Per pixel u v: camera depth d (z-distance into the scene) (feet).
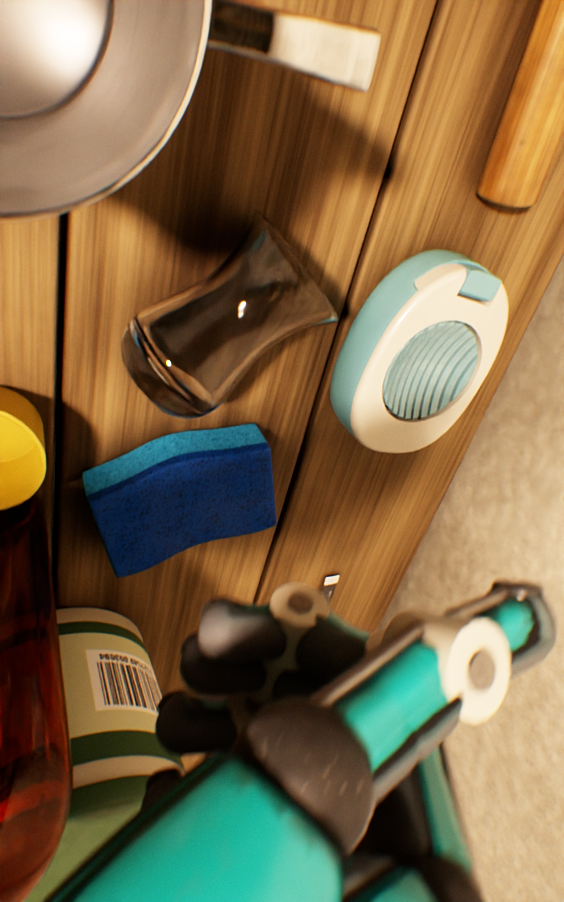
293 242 0.912
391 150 0.909
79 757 0.926
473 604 0.238
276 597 0.293
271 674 0.306
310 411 1.138
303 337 1.027
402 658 0.210
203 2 0.339
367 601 1.654
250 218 0.862
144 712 1.064
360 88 0.433
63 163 0.422
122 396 0.952
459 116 0.896
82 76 0.660
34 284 0.794
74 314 0.842
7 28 0.612
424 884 0.180
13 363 0.847
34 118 0.642
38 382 0.879
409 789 0.207
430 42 0.822
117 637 1.179
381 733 0.188
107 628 1.180
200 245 0.856
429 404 1.105
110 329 0.877
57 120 0.587
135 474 0.965
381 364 0.973
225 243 0.869
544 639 0.239
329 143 0.842
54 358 0.869
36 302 0.809
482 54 0.854
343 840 0.166
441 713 0.199
